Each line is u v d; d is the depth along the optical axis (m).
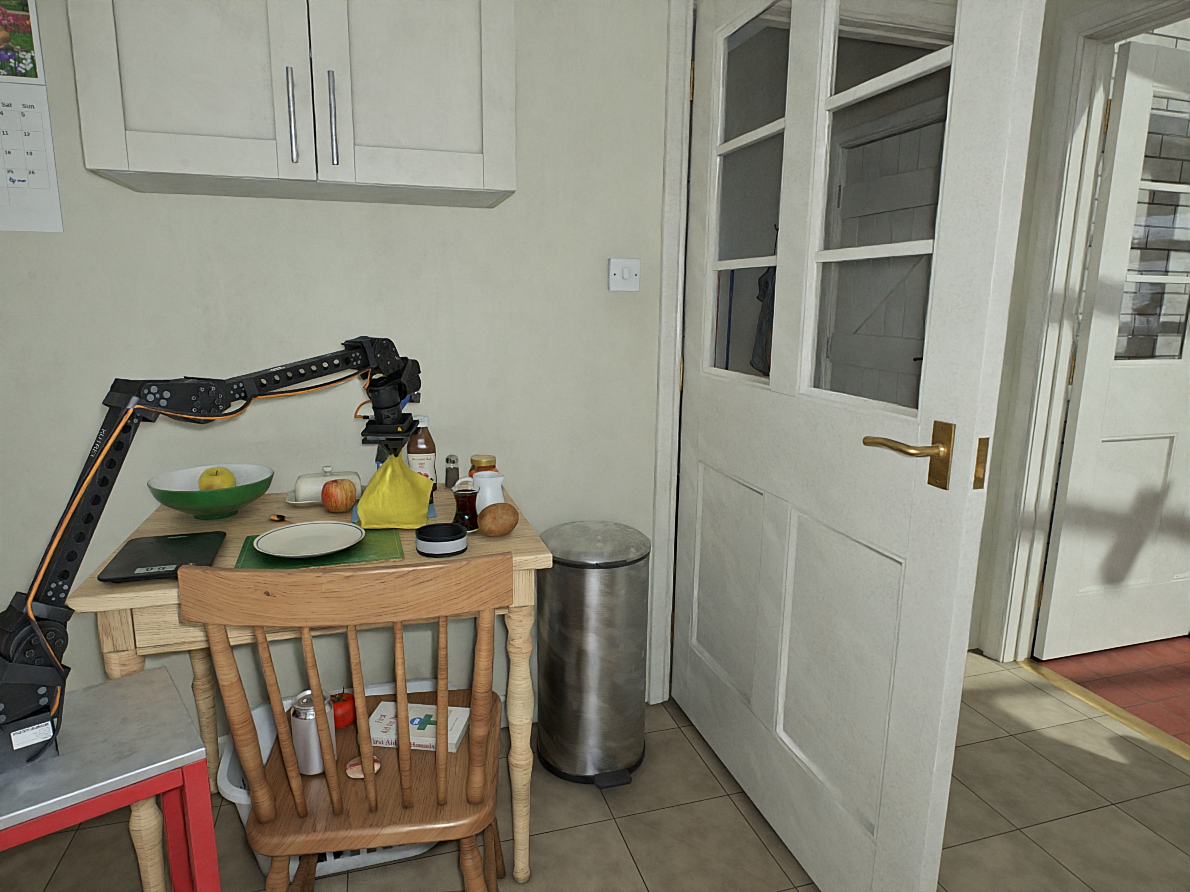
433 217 1.778
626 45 1.834
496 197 1.615
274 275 1.699
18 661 0.919
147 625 1.205
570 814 1.732
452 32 1.435
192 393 1.086
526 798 1.488
